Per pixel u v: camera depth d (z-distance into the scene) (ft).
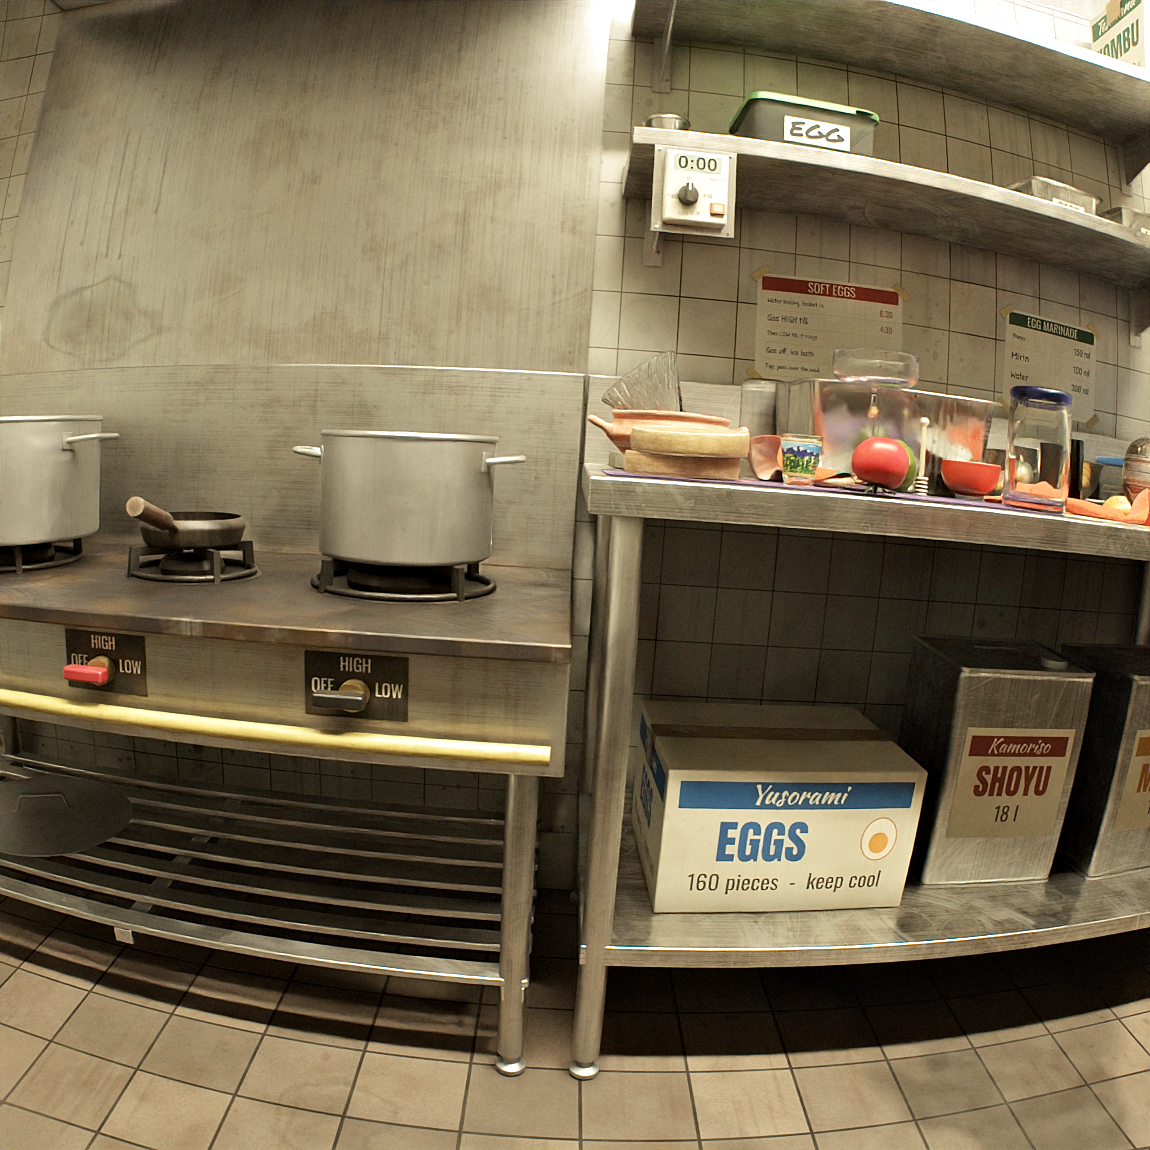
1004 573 5.037
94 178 4.590
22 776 4.737
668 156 3.638
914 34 3.860
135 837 4.251
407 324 4.791
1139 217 3.935
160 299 4.744
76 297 4.726
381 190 4.656
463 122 4.589
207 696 3.188
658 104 4.580
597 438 4.813
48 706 3.080
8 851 3.722
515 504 4.856
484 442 3.778
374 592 3.639
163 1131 2.719
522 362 4.830
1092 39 4.233
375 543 3.625
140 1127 2.701
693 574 5.037
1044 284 4.734
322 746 3.101
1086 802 4.003
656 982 4.351
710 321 4.800
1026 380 4.835
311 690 3.177
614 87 4.562
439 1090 3.356
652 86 4.548
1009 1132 2.906
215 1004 3.723
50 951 3.793
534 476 4.831
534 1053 3.691
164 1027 3.438
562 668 3.168
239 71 4.494
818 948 3.409
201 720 3.100
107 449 4.789
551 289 4.762
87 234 4.656
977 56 3.924
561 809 5.271
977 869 3.900
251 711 3.197
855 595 5.058
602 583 4.834
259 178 4.629
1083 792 4.045
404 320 4.787
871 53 4.254
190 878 3.946
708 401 4.779
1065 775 3.800
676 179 3.654
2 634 3.150
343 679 3.170
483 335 4.804
